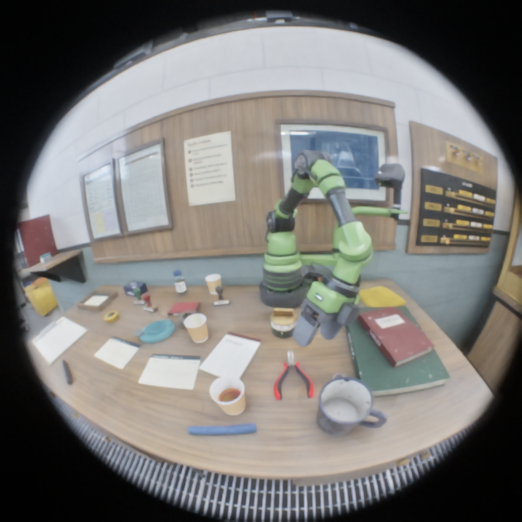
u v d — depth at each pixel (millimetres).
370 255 282
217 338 501
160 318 586
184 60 440
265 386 353
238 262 795
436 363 292
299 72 476
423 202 612
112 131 558
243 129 568
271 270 609
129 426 222
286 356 432
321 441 228
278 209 532
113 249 773
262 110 536
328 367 387
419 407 236
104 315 582
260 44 418
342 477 353
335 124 533
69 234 774
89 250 810
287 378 370
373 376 312
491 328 655
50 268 610
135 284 752
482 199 552
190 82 494
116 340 456
